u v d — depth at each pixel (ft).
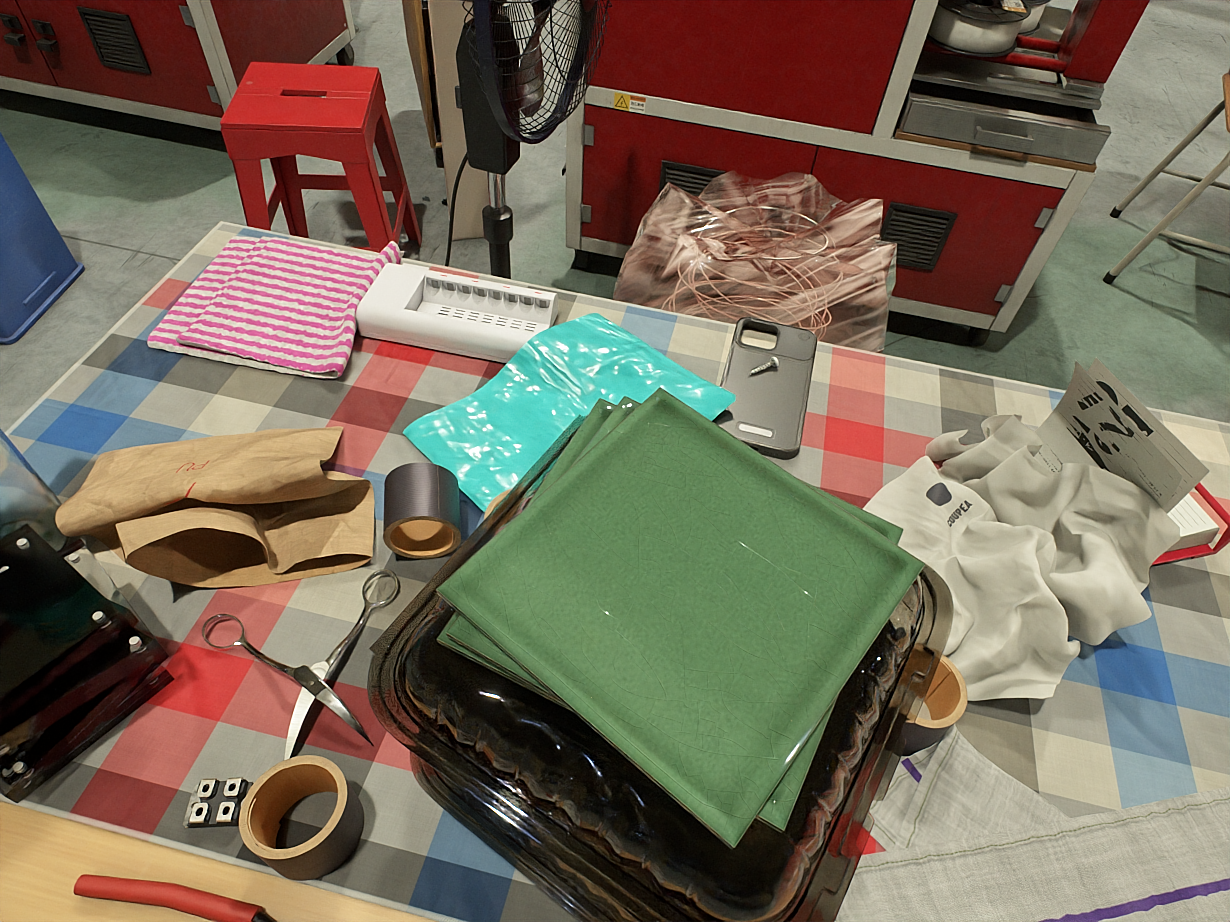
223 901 1.417
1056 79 5.400
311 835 1.523
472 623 1.012
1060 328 6.722
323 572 1.891
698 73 5.193
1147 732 1.783
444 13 5.057
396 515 1.808
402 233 6.922
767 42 4.957
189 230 6.730
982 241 5.631
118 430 2.128
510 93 3.980
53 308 5.993
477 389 2.323
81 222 6.692
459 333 2.345
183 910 1.413
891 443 2.302
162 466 1.879
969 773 1.664
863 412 2.377
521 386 2.315
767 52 5.001
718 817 0.889
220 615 1.773
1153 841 1.613
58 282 6.086
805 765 0.958
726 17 4.902
